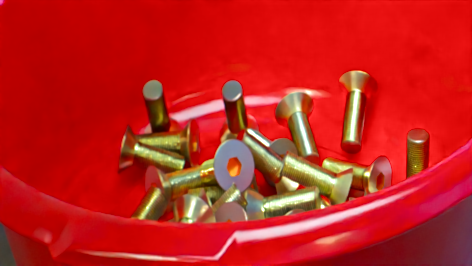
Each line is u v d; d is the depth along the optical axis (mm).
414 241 578
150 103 771
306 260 510
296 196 717
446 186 545
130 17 794
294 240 508
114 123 804
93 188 770
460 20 761
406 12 802
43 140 736
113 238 499
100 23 775
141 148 764
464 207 608
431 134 808
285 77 856
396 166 807
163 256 494
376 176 754
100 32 777
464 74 764
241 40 842
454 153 560
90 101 781
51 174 746
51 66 740
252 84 855
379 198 528
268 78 856
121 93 804
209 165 742
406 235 570
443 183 545
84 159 779
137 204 756
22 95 708
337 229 515
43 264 569
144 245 497
